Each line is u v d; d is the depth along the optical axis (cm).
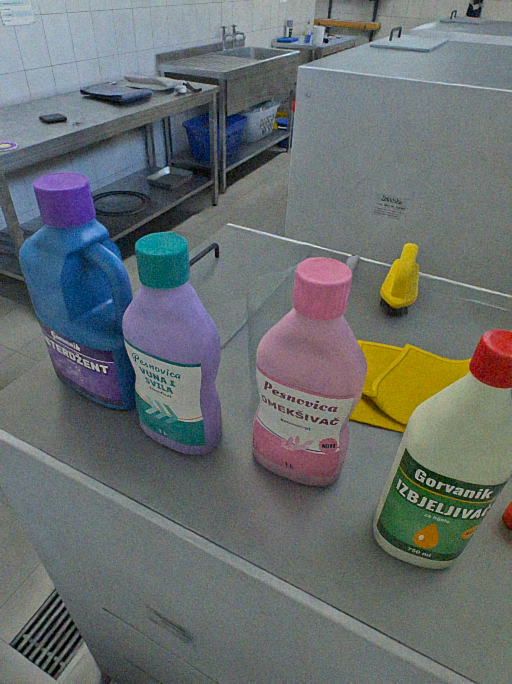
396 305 78.4
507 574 46.8
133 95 271.4
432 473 38.3
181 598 59.8
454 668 40.3
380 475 55.6
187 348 45.9
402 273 78.1
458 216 117.7
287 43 487.9
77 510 59.7
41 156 214.5
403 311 80.4
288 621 48.0
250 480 54.5
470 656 41.0
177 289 44.4
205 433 54.2
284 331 43.3
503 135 103.8
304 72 115.9
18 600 138.6
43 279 52.9
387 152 117.2
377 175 121.5
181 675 83.4
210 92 311.3
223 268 90.7
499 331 33.9
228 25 418.5
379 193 123.8
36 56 265.6
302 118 122.3
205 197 383.7
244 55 438.3
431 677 40.3
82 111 253.6
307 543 48.7
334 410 45.4
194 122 397.8
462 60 132.1
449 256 124.4
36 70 268.3
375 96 111.4
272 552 47.8
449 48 152.8
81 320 55.3
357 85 111.9
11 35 249.2
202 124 408.2
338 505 52.3
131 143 356.1
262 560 47.2
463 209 116.3
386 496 45.1
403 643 41.8
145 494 52.6
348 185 126.5
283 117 514.6
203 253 88.3
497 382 33.0
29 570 145.5
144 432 59.6
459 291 88.4
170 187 334.4
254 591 47.8
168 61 361.5
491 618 43.5
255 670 62.0
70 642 130.5
